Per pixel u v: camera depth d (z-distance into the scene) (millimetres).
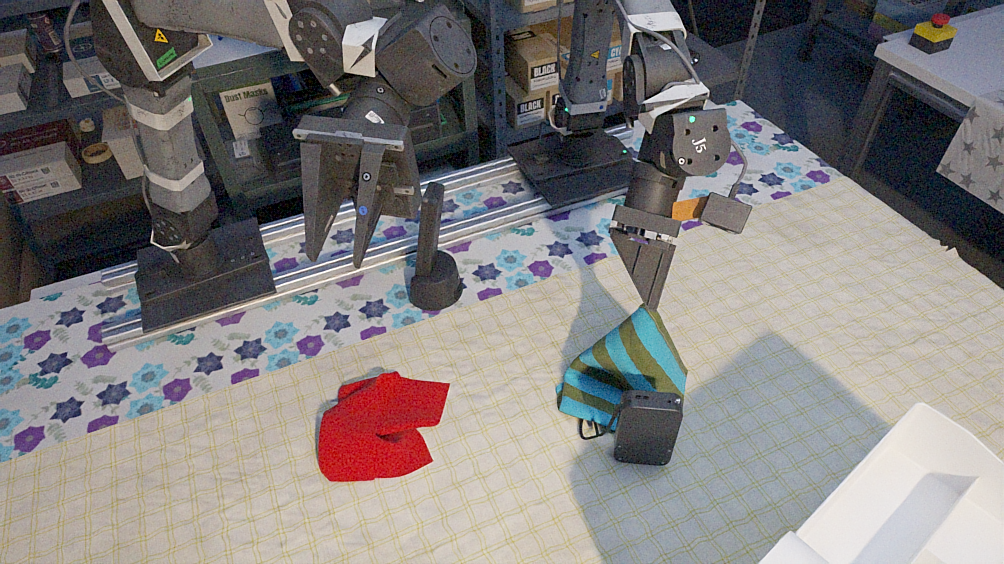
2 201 1920
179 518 764
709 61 2189
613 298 983
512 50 1886
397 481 787
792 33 3397
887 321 933
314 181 573
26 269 1999
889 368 877
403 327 957
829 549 586
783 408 839
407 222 1125
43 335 972
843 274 1001
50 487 798
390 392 874
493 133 1932
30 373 923
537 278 1019
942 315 938
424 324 960
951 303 953
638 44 700
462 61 592
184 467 810
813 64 3164
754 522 737
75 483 800
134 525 760
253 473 801
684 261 1033
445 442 822
